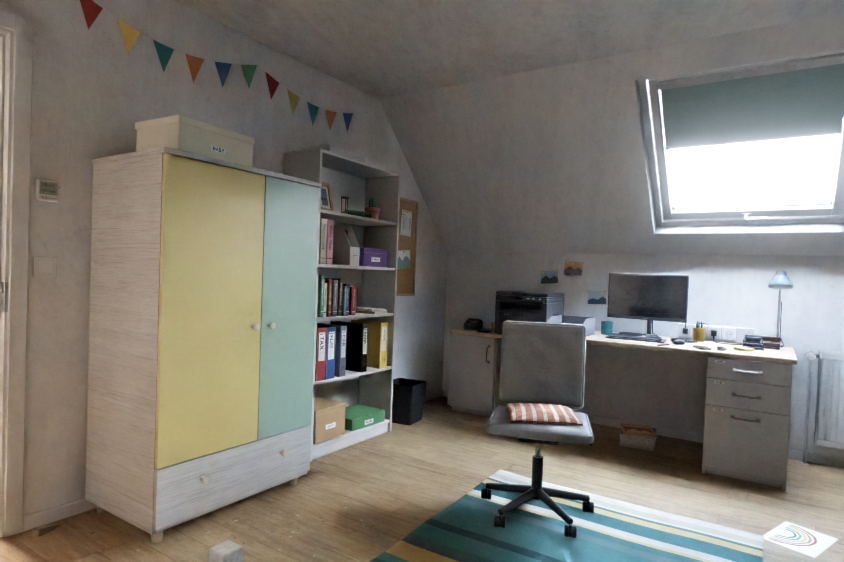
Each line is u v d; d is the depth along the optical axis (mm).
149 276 2126
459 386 4394
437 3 2606
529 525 2435
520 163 3945
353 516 2474
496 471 3116
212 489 2312
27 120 2166
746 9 2553
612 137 3494
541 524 2448
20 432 2193
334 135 3679
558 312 4254
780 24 2682
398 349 4421
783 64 2848
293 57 3331
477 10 2659
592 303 4276
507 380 2805
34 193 2210
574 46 3025
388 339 3816
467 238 4762
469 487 2863
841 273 3417
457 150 4104
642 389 4070
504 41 2995
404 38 3005
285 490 2734
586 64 3226
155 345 2102
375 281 3881
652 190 3734
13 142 2130
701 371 3852
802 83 2896
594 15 2665
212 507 2316
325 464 3125
